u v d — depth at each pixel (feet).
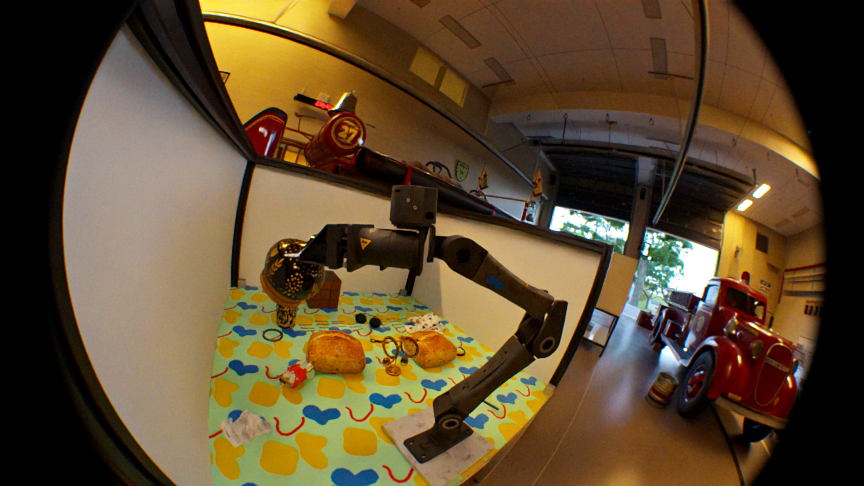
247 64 7.578
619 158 21.028
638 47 6.272
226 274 2.214
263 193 2.763
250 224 2.744
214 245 1.483
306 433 1.156
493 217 3.573
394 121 16.126
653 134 13.684
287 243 1.148
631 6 3.613
